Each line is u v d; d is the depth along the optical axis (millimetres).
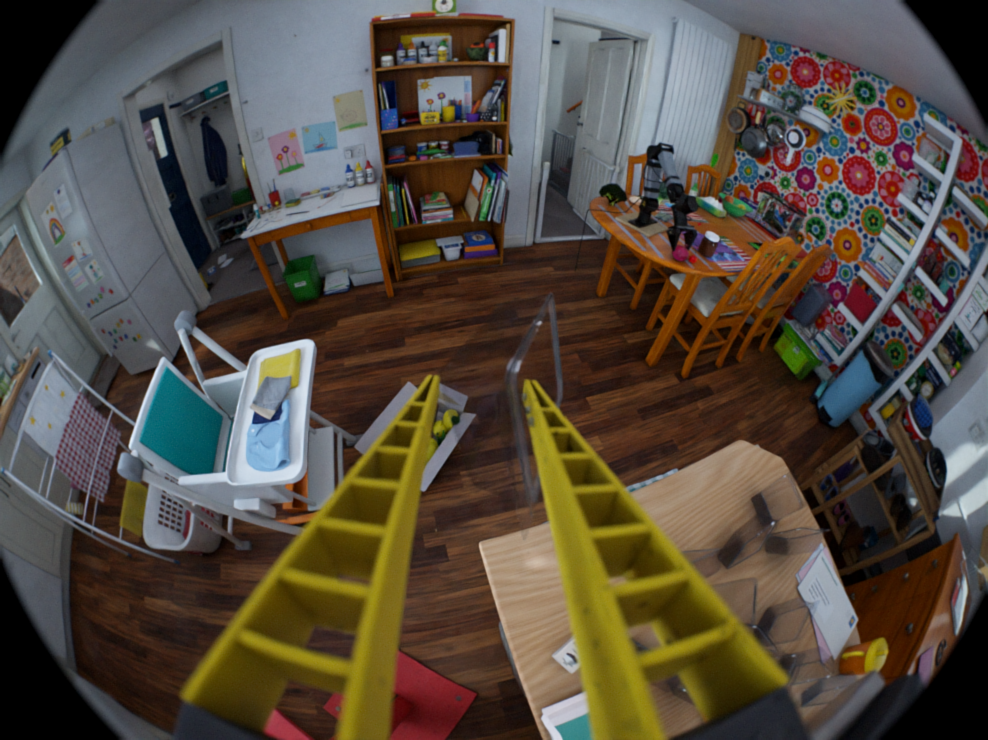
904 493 668
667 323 1609
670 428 1555
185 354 1744
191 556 902
